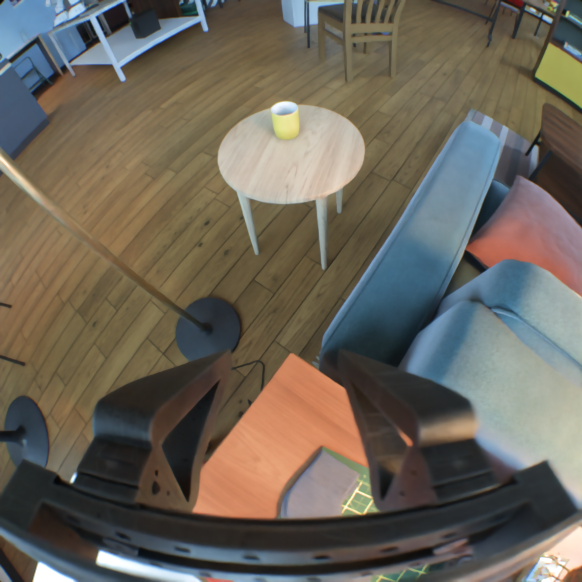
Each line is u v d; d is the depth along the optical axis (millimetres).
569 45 1214
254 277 1221
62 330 1207
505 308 299
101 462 56
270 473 324
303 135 830
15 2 1305
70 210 1508
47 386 1103
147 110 1821
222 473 327
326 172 765
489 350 294
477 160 625
